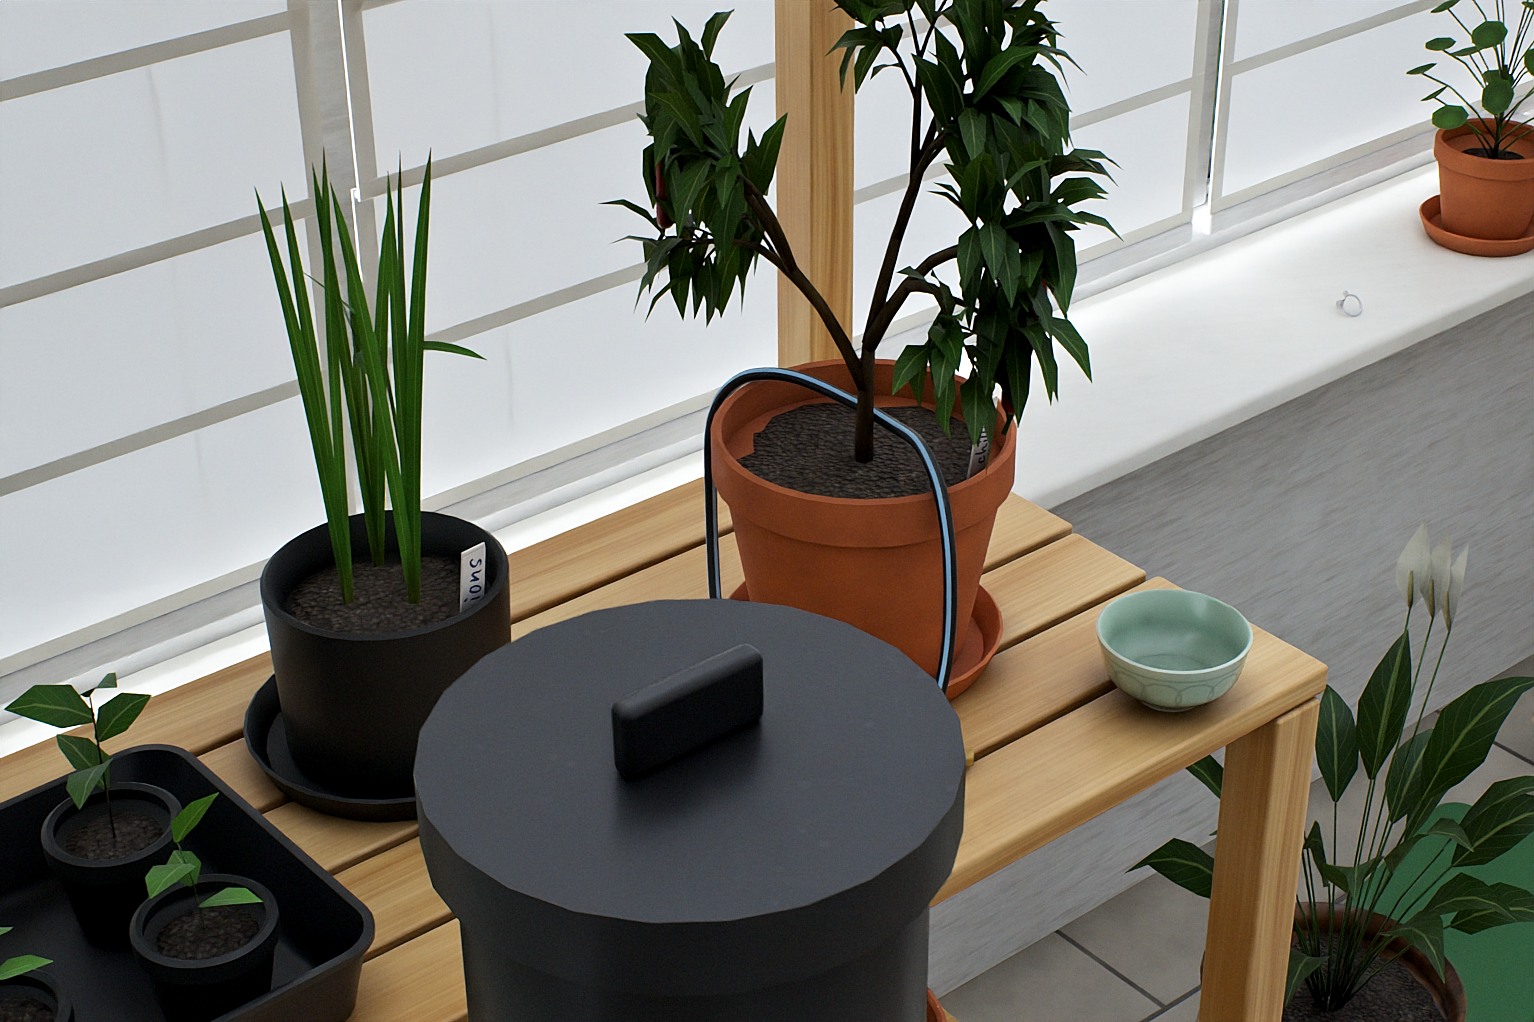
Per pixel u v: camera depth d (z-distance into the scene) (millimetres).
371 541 1429
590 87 1874
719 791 448
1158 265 2437
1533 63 2359
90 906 1291
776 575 1458
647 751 449
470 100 1809
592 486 2074
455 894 440
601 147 1915
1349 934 2225
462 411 1929
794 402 1548
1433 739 2026
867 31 1397
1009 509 1696
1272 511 2468
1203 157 2416
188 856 1237
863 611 1449
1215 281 2416
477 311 1901
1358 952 2203
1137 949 2489
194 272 1730
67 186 1633
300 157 1737
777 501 1413
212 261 1735
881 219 2140
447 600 1425
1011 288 1309
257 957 1217
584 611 1591
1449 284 2405
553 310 1948
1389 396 2521
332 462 1360
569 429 2007
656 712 446
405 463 1364
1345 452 2510
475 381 1926
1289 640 2582
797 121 1694
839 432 1509
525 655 486
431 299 1868
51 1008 1194
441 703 472
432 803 445
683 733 453
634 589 1613
